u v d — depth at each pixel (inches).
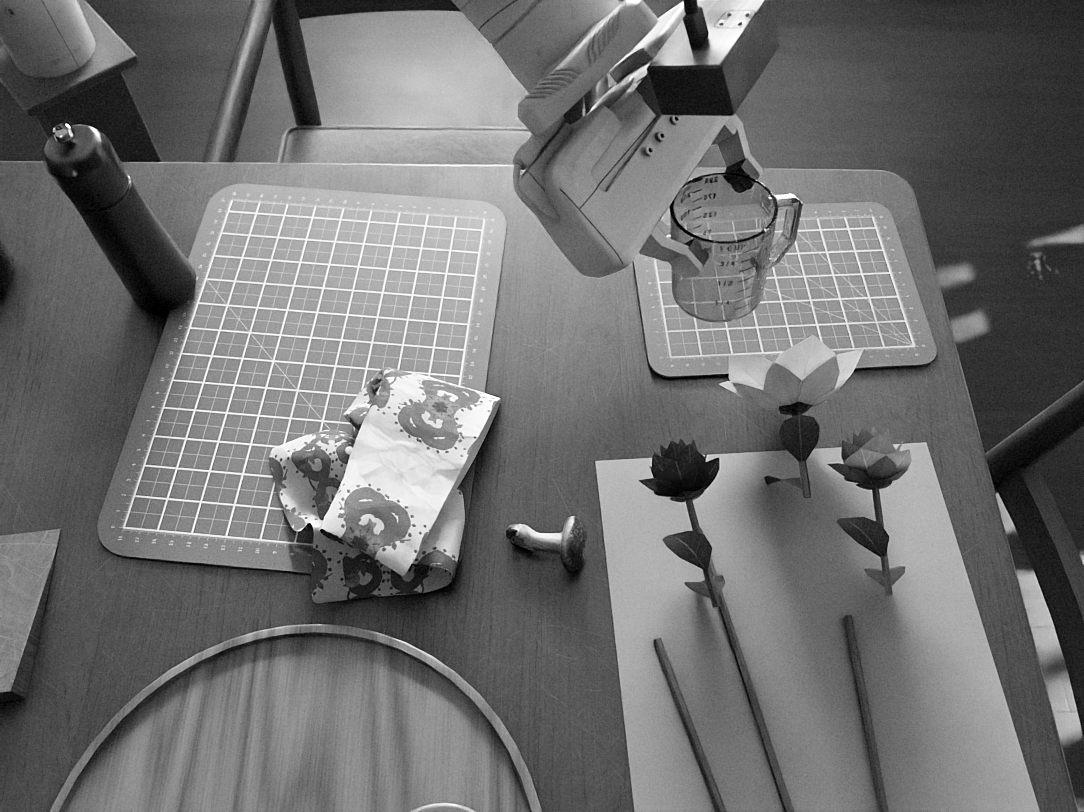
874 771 23.76
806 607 26.06
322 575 25.23
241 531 26.89
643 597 26.14
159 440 28.33
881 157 75.50
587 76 19.94
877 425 29.08
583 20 20.93
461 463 26.70
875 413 29.29
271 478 27.75
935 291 31.75
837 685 24.98
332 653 24.06
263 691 23.55
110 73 42.39
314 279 31.48
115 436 28.51
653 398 29.46
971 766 23.98
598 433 28.80
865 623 25.85
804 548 26.94
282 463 27.64
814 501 27.69
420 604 26.00
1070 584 30.78
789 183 34.14
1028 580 57.55
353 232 32.53
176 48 80.93
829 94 79.12
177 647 25.29
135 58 42.72
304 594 26.10
